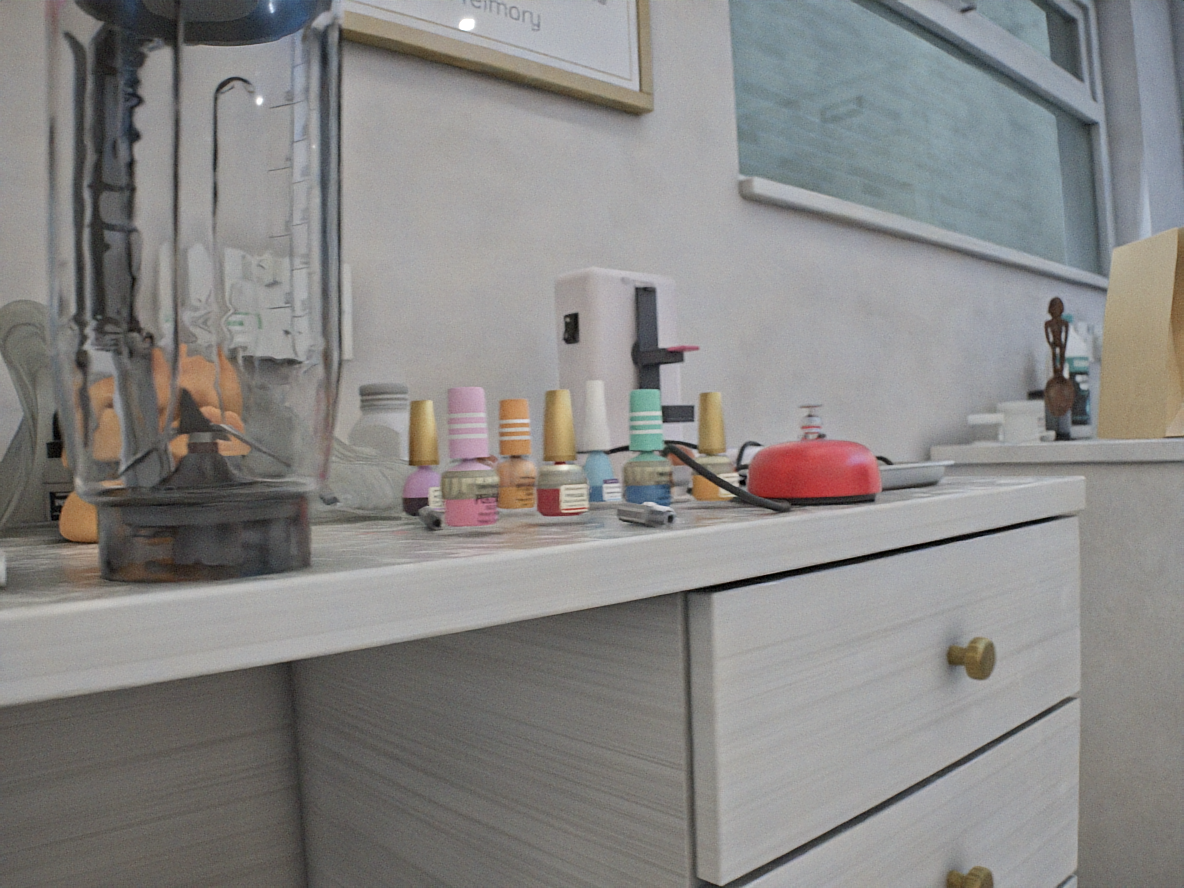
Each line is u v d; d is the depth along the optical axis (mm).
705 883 480
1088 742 1386
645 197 1165
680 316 1201
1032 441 1618
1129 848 1338
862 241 1487
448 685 626
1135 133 2512
